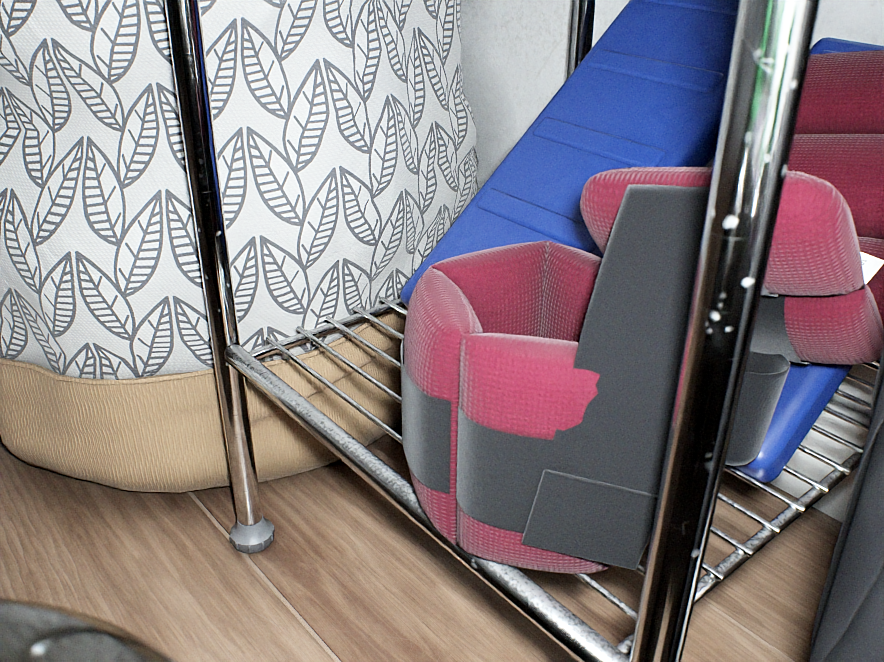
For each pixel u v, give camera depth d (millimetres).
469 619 489
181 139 472
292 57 467
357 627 482
